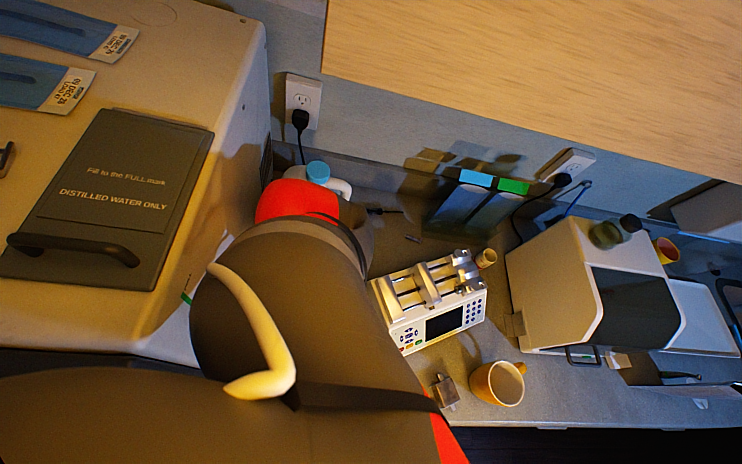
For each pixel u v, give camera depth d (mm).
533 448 1555
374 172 838
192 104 365
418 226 888
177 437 69
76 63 347
